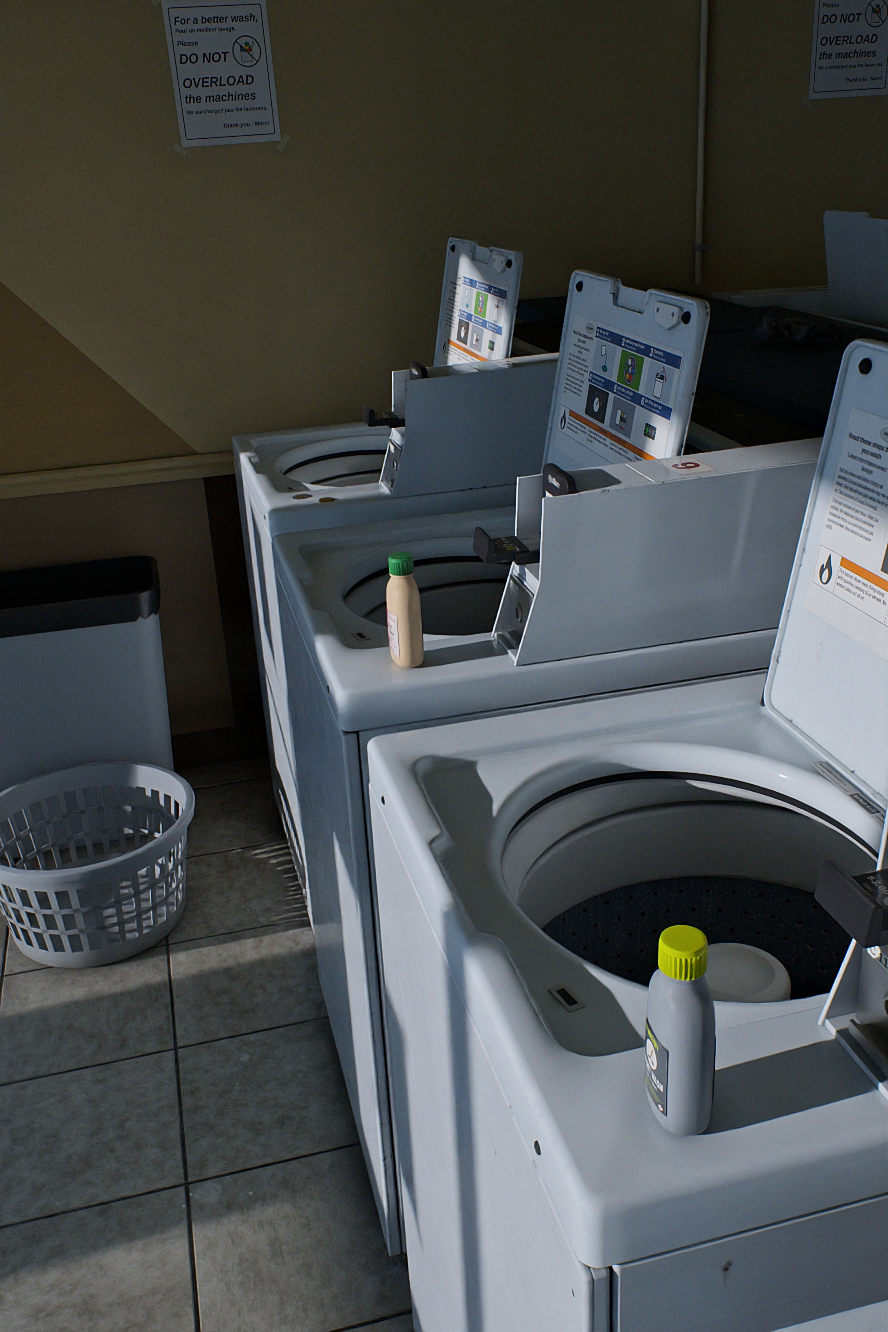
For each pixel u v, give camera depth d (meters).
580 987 0.924
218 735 3.192
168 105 2.612
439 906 1.016
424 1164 1.321
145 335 2.775
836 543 1.201
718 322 2.472
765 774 1.228
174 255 2.727
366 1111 1.774
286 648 1.988
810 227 3.078
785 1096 0.790
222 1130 2.028
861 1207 0.778
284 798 2.691
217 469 2.921
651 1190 0.728
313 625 1.593
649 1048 0.760
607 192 2.916
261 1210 1.873
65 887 2.324
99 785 2.702
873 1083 0.797
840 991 0.841
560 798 1.260
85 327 2.737
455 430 2.111
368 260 2.836
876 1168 0.768
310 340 2.872
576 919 1.381
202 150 2.661
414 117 2.745
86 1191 1.924
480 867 1.079
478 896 1.039
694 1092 0.742
